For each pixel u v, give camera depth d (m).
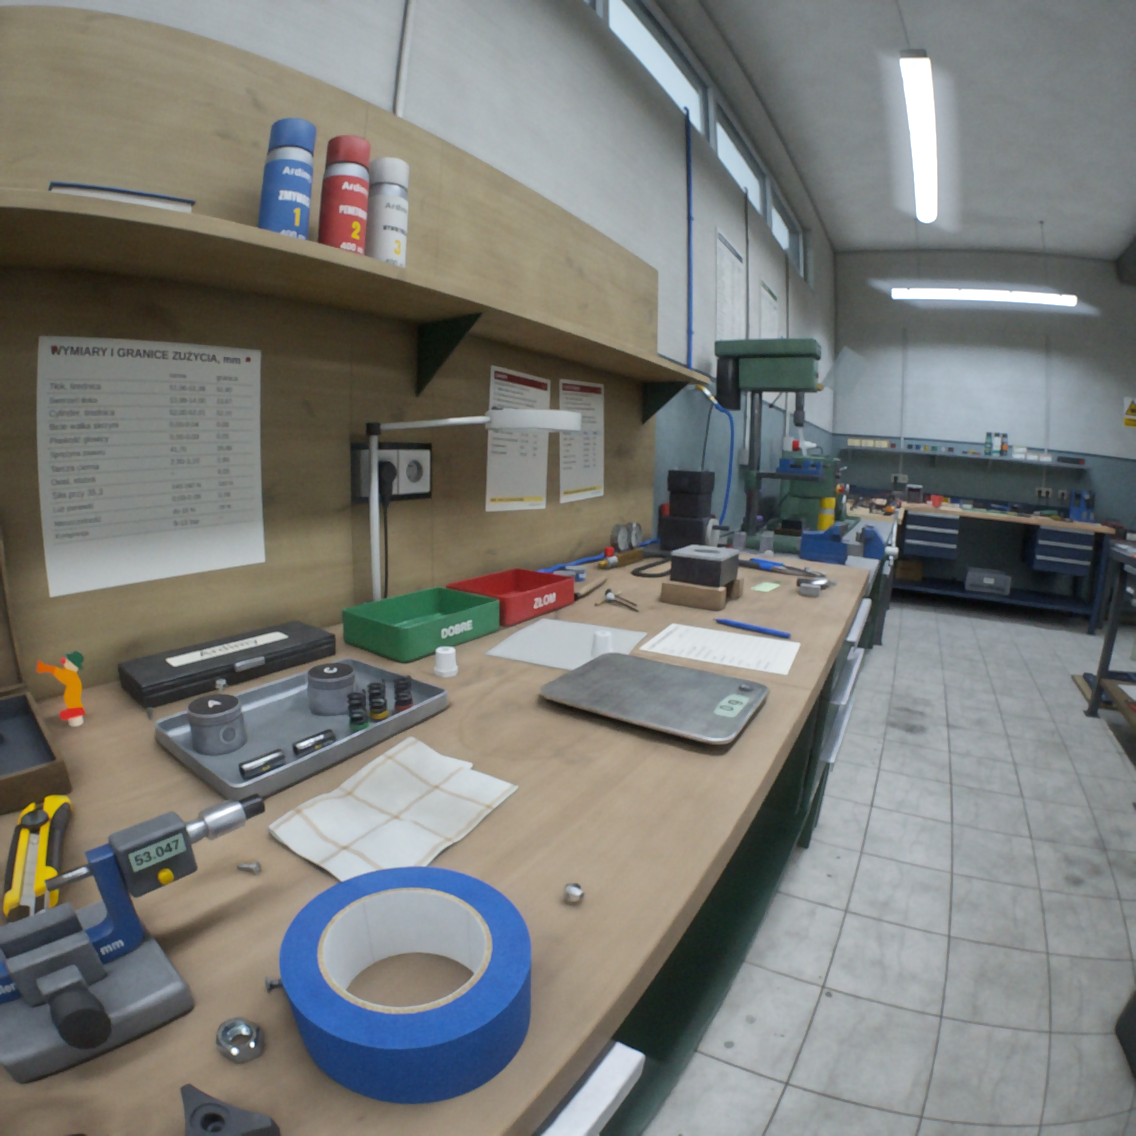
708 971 0.987
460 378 1.062
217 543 0.715
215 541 0.713
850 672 1.269
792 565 1.507
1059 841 1.420
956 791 1.830
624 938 0.298
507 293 1.137
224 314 0.672
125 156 0.506
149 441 0.619
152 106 0.510
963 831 1.588
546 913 0.319
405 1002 0.246
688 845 0.385
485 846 0.384
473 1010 0.201
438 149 0.918
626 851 0.380
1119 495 3.847
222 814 0.268
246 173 0.647
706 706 0.585
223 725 0.470
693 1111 0.798
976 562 4.738
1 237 0.360
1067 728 2.193
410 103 0.882
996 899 1.244
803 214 3.792
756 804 0.470
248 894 0.310
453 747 0.527
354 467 0.903
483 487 1.158
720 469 2.477
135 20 0.436
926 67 1.393
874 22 1.802
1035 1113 0.541
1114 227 2.896
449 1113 0.184
